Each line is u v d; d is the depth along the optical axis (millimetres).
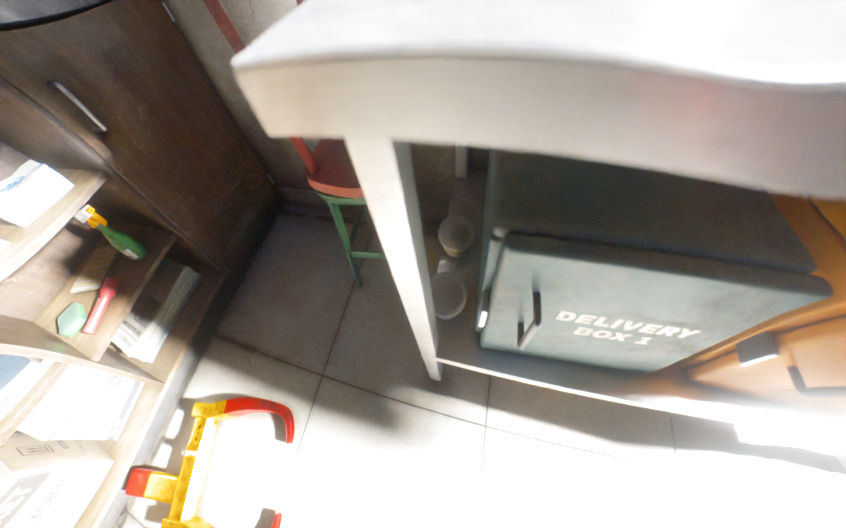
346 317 983
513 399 781
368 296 1016
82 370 662
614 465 658
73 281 793
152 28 633
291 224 1263
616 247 267
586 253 268
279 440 792
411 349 896
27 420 602
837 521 528
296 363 915
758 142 79
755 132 77
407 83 105
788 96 67
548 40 82
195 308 967
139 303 924
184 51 736
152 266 770
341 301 1019
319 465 748
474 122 111
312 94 120
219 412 776
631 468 647
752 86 69
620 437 688
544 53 84
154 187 721
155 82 672
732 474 592
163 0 652
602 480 646
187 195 832
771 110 71
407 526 654
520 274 315
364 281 1052
